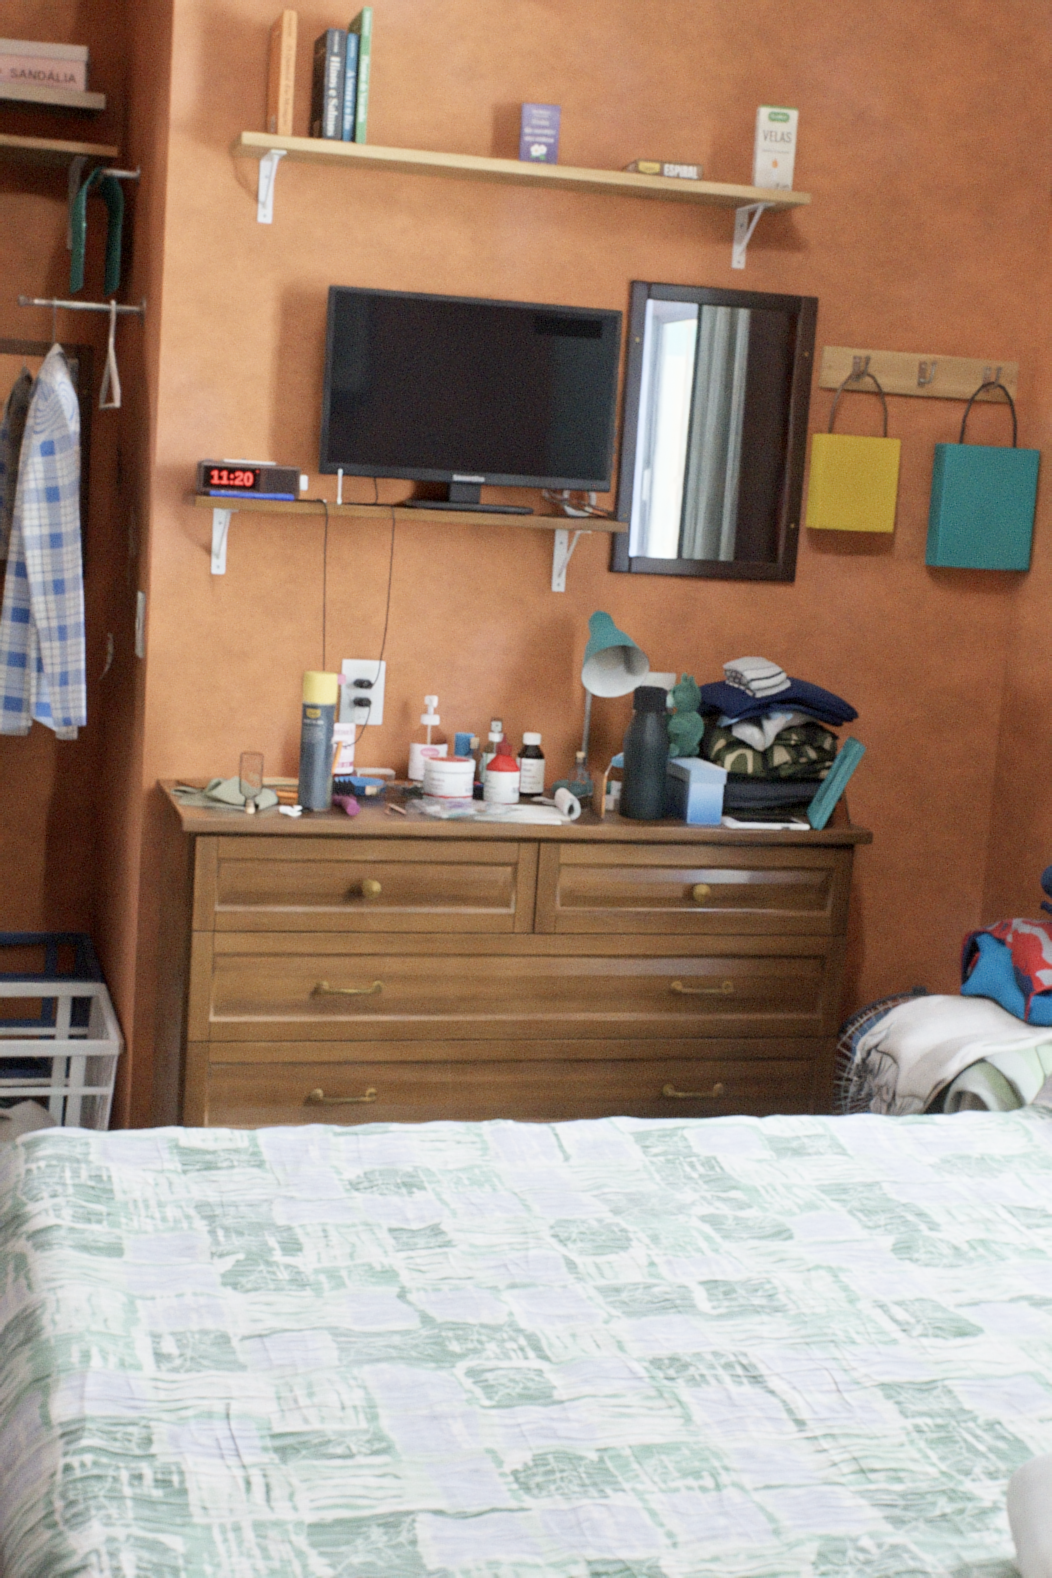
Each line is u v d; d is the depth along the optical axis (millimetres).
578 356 3931
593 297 4032
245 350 3877
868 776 4332
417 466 3883
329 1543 1554
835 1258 2207
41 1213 2157
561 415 3940
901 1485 1712
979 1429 1825
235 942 3593
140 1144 2395
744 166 4071
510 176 3840
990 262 4233
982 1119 2704
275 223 3857
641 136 4010
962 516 4215
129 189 4543
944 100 4157
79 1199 2207
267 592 3954
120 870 4342
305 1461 1676
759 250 4104
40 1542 1541
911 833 4377
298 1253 2133
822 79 4085
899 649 4308
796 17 4054
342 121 3726
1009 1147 2629
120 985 4277
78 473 4015
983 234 4220
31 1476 1637
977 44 4157
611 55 3972
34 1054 4030
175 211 3808
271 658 3974
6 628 4045
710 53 4020
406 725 4062
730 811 3936
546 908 3730
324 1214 2243
